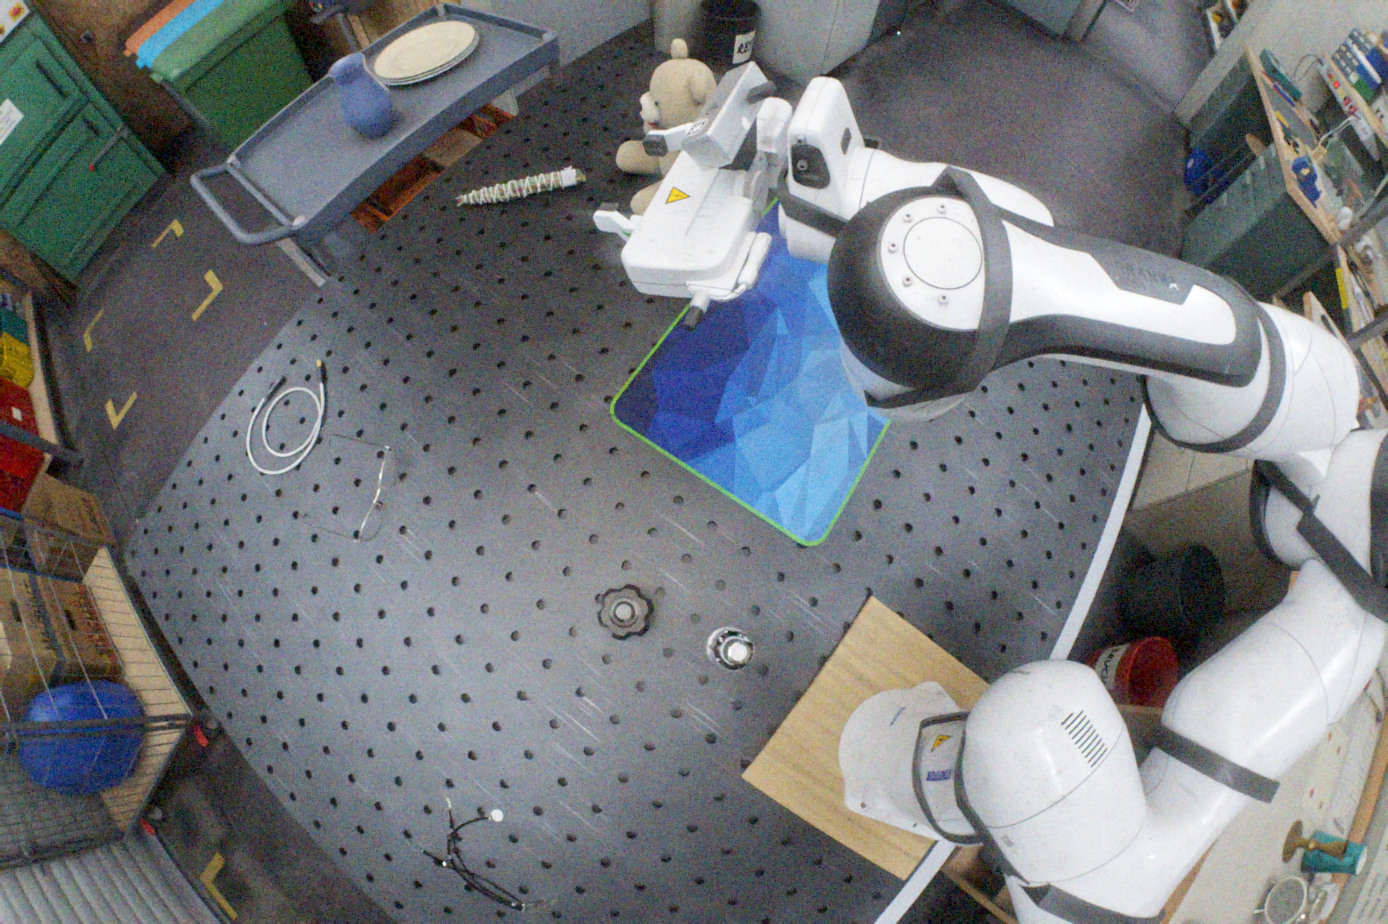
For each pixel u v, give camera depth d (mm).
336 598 630
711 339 728
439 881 527
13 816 619
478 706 596
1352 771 412
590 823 557
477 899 522
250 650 605
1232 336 176
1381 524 134
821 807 552
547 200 807
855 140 299
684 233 338
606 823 557
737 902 527
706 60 1999
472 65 906
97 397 1659
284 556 644
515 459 683
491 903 521
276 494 673
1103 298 189
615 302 748
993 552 645
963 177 211
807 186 296
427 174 1058
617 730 590
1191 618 1212
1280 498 243
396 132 848
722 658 547
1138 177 2019
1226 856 425
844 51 1921
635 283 360
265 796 1247
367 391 713
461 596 634
